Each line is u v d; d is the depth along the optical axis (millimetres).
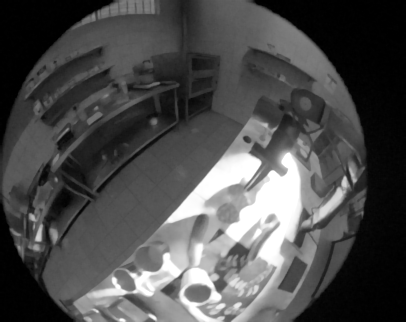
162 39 834
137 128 1616
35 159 466
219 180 398
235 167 426
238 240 283
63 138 587
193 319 123
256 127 584
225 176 406
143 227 1046
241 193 237
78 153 1139
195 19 530
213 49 1047
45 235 555
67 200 977
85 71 533
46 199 478
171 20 513
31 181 439
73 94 615
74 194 1038
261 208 330
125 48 657
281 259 209
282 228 276
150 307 154
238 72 1191
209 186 387
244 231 296
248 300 144
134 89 1124
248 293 164
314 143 910
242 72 1145
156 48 939
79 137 633
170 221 328
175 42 1000
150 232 1020
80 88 645
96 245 873
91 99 880
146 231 1024
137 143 1422
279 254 224
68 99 595
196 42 1046
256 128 578
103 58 576
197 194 375
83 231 939
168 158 1513
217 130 1823
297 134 134
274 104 142
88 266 682
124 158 1292
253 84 1192
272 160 173
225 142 1661
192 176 1358
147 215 1117
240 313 111
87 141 1189
